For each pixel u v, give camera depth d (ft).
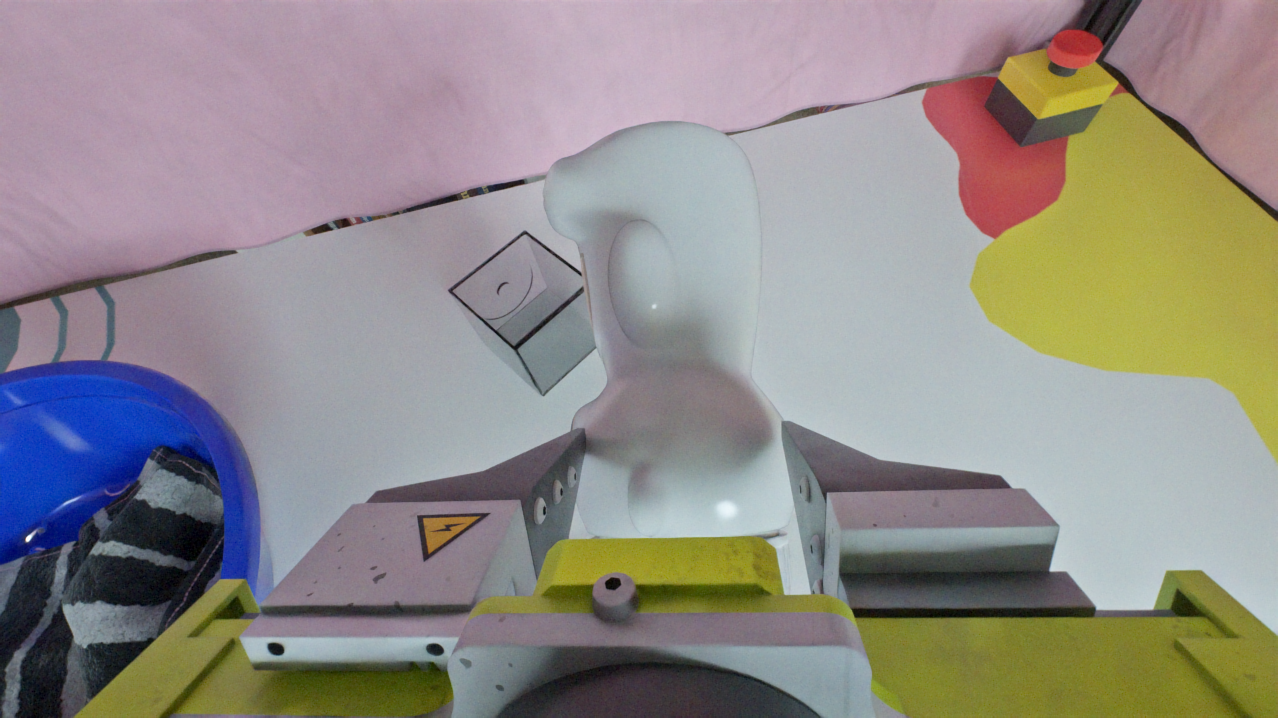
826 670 0.220
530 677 0.234
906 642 0.291
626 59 1.584
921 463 1.279
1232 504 1.183
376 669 0.292
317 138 1.566
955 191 1.686
